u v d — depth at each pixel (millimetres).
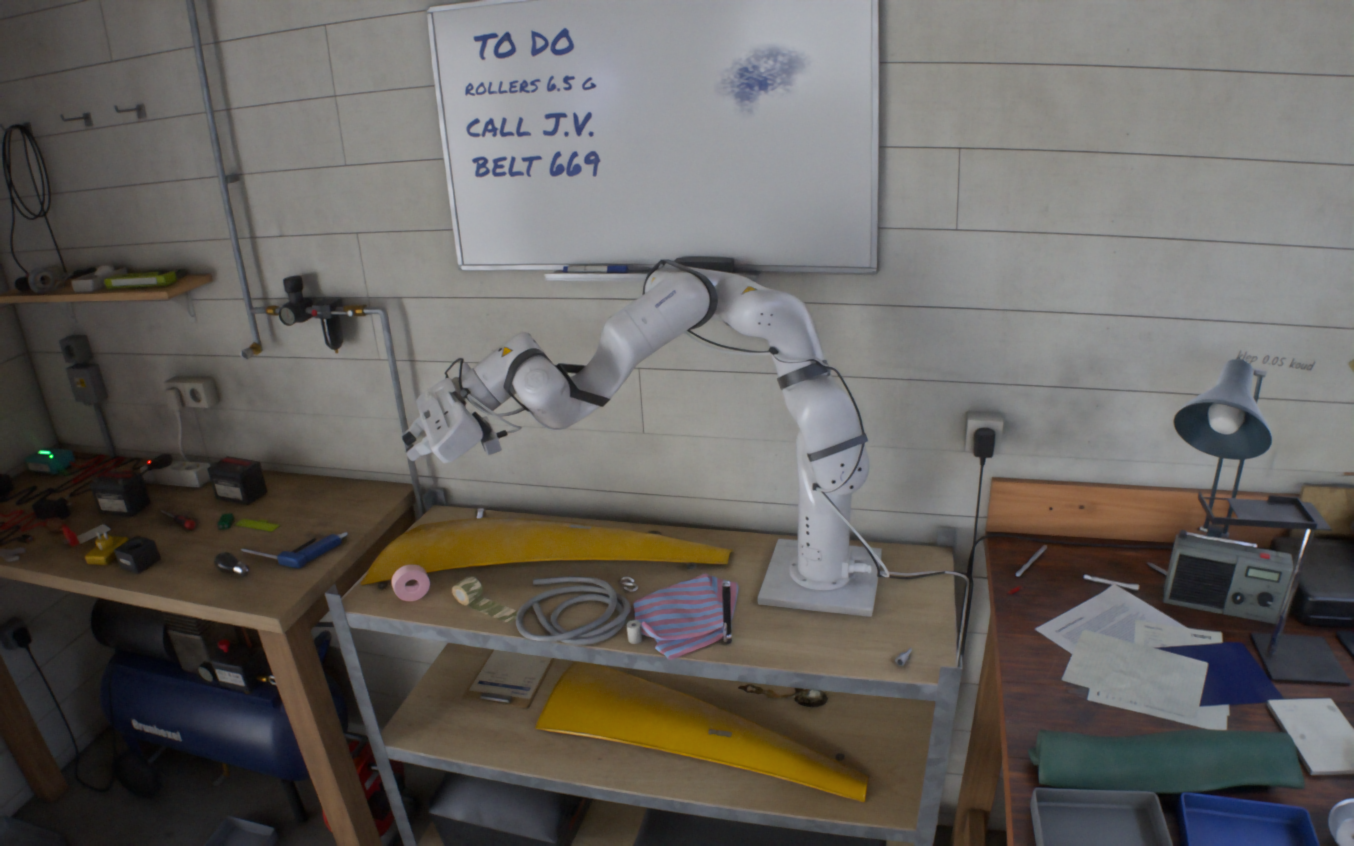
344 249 1839
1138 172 1380
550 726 1829
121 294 1866
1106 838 1013
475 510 2001
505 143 1640
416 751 1788
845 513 1570
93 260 2040
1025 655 1360
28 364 2246
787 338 1403
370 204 1778
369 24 1614
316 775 1782
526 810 1876
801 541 1614
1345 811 970
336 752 1772
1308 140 1278
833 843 1945
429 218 1758
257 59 1702
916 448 1697
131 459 2277
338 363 1968
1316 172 1294
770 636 1524
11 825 2159
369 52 1638
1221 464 1463
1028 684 1297
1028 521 1677
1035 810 1044
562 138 1608
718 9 1441
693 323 1377
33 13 1788
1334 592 1320
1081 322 1512
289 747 2061
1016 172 1437
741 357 1713
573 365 1437
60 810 2230
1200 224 1385
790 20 1419
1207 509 1201
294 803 2178
